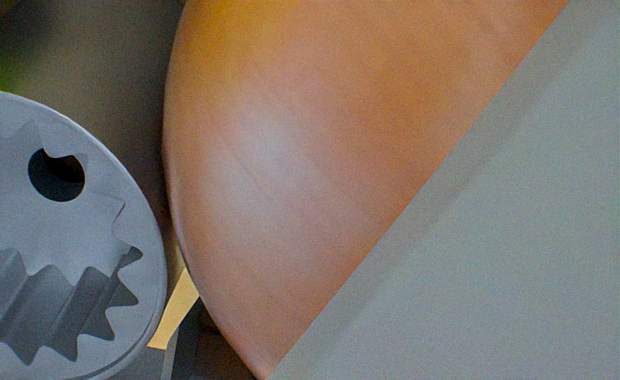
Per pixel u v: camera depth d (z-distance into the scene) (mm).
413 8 82
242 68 91
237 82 91
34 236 149
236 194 92
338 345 53
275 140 88
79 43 130
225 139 93
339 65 84
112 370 131
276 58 88
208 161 96
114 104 123
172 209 109
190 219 102
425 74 81
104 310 135
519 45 79
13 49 125
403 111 81
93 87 122
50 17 136
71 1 143
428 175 81
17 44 127
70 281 151
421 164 81
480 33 80
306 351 59
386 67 82
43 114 116
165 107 108
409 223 52
